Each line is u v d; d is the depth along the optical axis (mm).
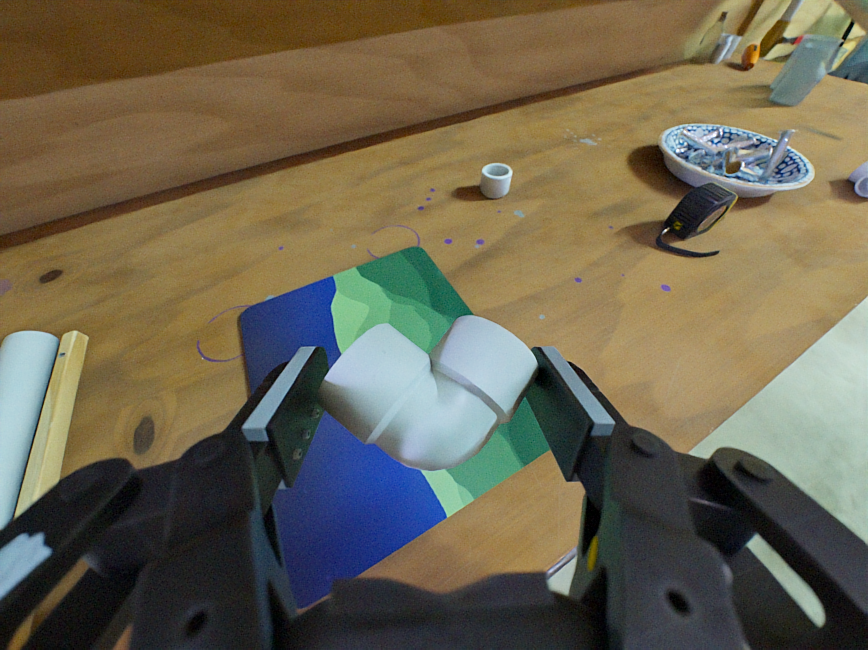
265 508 62
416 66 489
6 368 228
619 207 385
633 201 392
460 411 77
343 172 458
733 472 53
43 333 259
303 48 404
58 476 208
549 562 175
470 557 177
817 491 926
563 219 372
